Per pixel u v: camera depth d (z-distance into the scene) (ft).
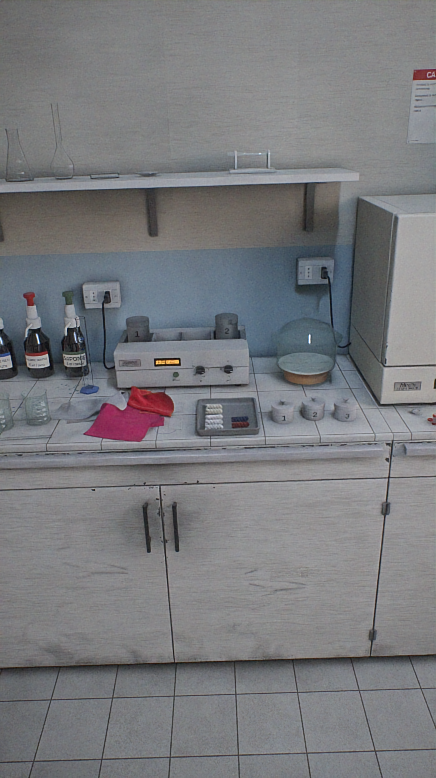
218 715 5.947
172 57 5.773
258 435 5.249
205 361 6.087
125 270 6.629
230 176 5.504
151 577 5.825
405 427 5.302
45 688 6.300
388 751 5.553
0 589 5.868
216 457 5.170
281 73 5.840
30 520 5.529
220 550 5.697
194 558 5.734
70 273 6.637
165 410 5.709
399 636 6.186
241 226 6.444
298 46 5.746
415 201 5.700
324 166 6.200
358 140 6.099
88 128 6.026
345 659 6.523
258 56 5.777
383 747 5.590
